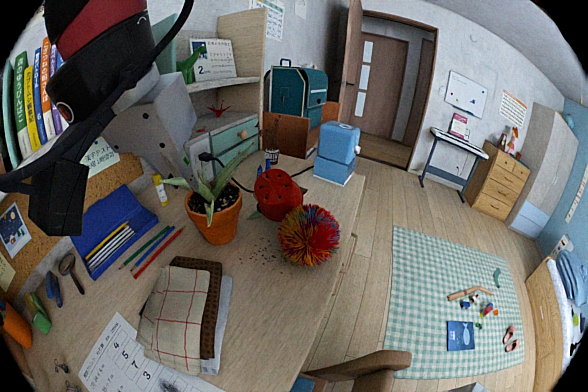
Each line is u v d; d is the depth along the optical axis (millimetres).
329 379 379
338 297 1035
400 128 3271
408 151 3152
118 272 276
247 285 310
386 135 3551
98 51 54
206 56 453
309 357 755
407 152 3097
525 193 1258
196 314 218
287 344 235
